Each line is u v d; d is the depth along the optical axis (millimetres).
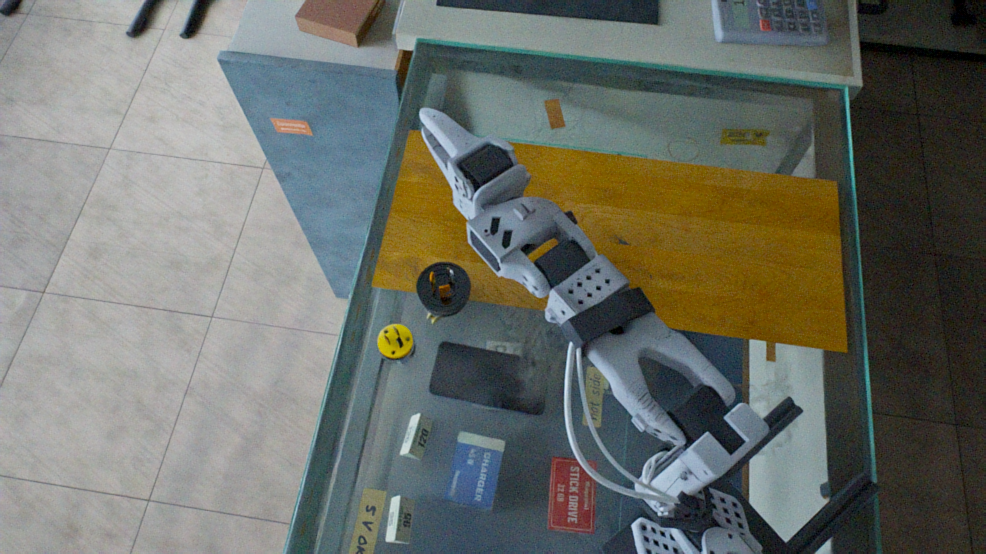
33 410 1720
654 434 476
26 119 2094
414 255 816
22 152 2044
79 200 1973
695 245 817
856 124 2049
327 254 1607
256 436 1686
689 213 835
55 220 1946
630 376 473
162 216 1947
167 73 2161
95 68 2173
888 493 1614
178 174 2005
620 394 476
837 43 945
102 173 2010
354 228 1472
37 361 1773
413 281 802
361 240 1517
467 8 979
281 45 1087
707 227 827
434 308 727
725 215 833
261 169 2009
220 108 2102
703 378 474
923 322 1788
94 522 1608
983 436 1665
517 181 530
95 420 1708
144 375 1755
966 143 2016
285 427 1695
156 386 1743
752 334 770
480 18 972
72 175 2009
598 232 826
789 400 719
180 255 1895
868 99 2086
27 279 1871
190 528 1600
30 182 2000
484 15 974
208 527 1600
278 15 1113
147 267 1881
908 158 1997
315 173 1300
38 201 1973
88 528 1603
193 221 1939
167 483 1643
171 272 1874
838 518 670
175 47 2205
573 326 477
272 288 1851
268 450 1672
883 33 2075
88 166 2021
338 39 1080
